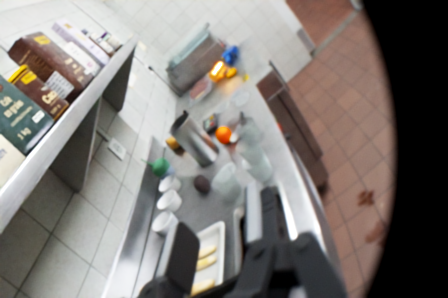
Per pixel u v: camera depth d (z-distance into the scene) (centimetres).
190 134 100.9
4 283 67.9
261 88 119.8
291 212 53.3
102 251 91.6
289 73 228.3
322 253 6.0
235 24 231.6
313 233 6.9
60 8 192.2
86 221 95.1
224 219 75.1
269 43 224.5
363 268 72.9
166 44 271.3
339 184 116.8
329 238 75.4
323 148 145.3
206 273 65.7
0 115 56.8
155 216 112.1
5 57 120.8
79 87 79.7
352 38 155.3
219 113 124.6
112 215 103.7
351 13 165.9
